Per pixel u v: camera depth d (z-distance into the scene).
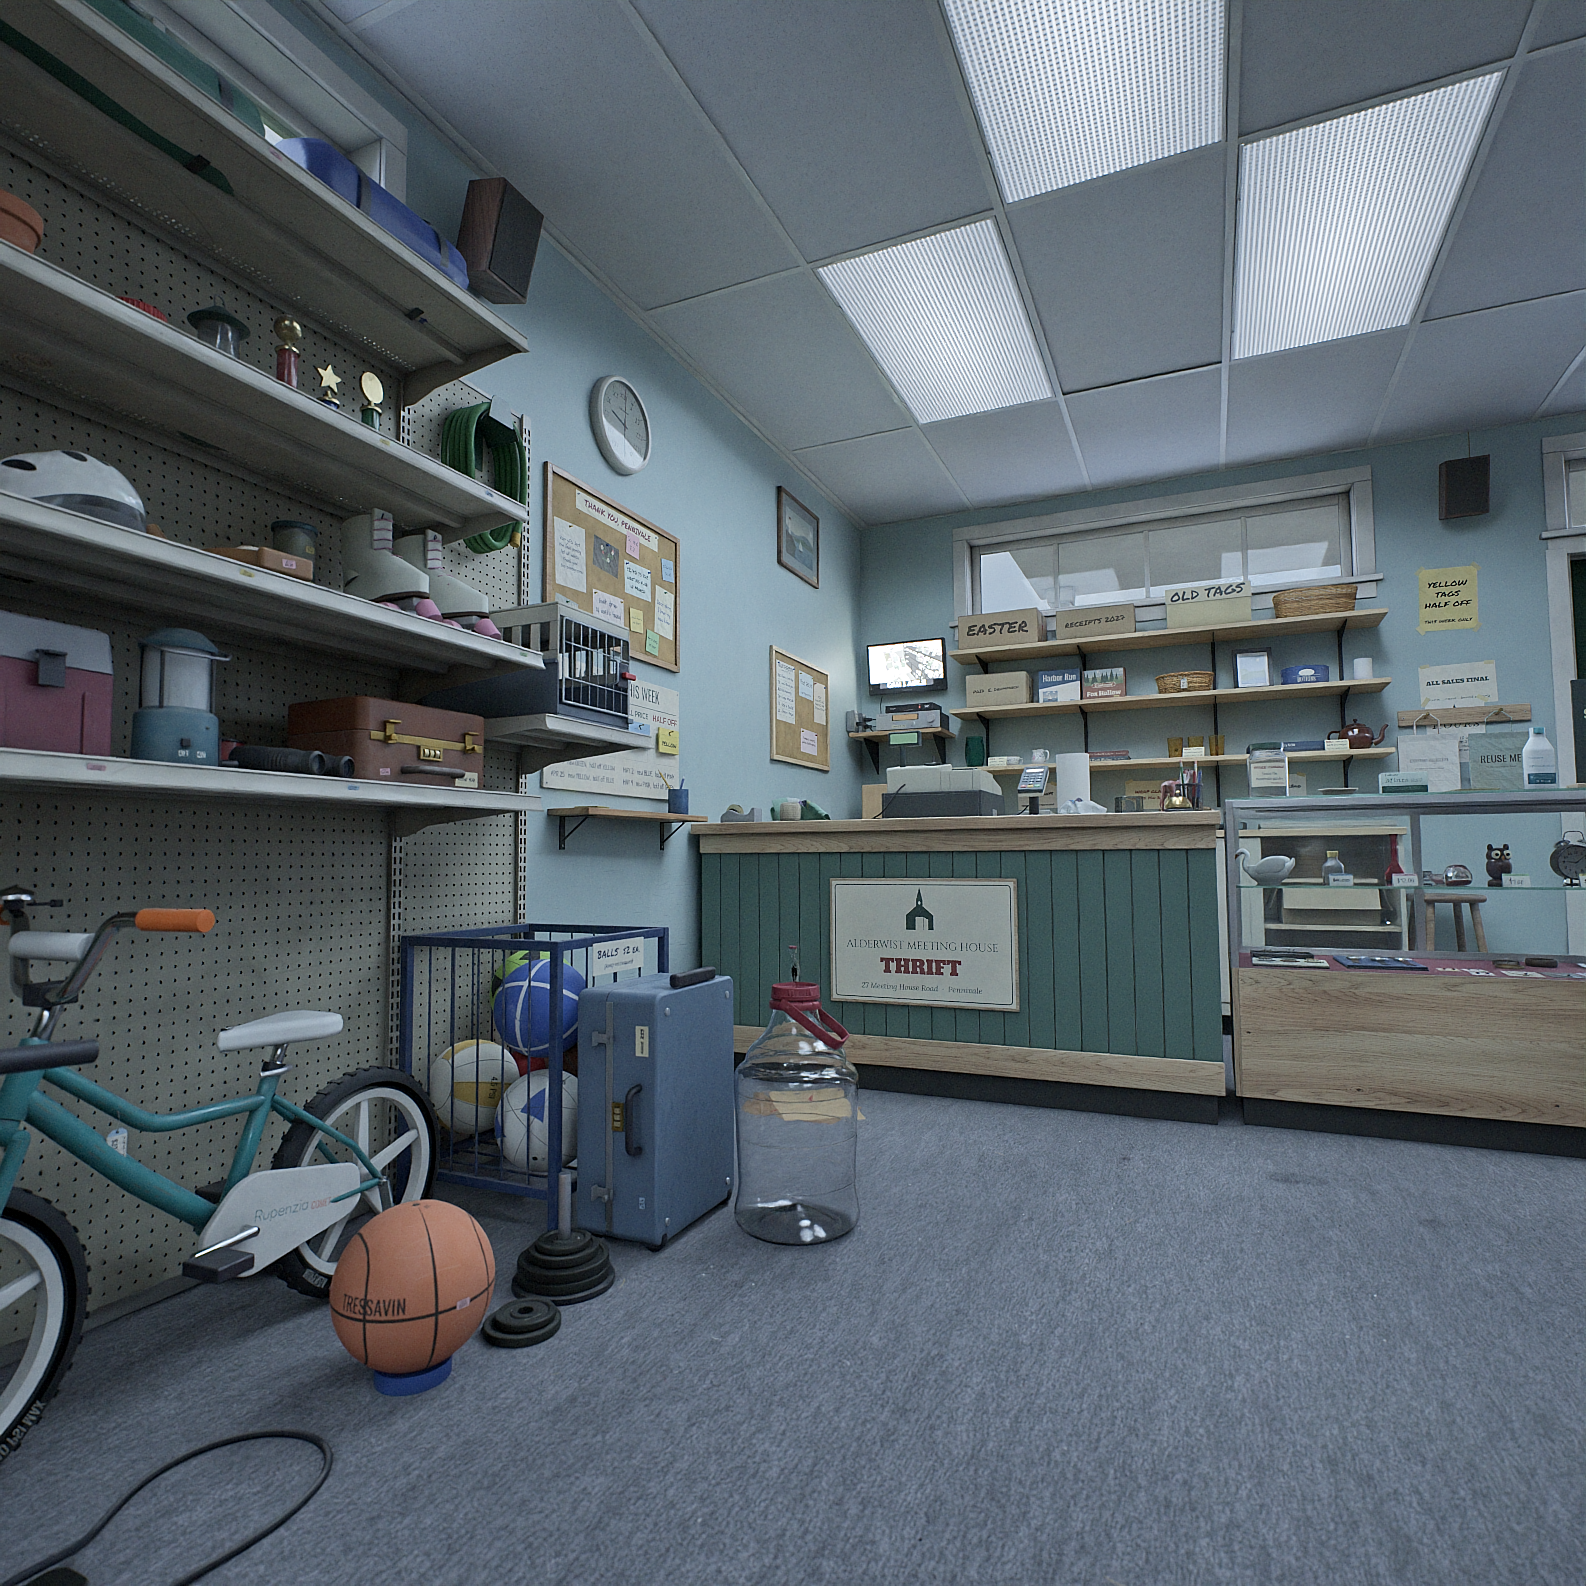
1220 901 4.096
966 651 4.734
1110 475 4.609
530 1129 1.968
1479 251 2.912
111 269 1.630
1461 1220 2.016
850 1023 3.192
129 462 1.647
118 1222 1.590
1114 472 4.573
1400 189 2.632
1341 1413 1.323
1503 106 2.340
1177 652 4.599
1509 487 4.075
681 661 3.467
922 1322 1.590
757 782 4.020
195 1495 1.168
